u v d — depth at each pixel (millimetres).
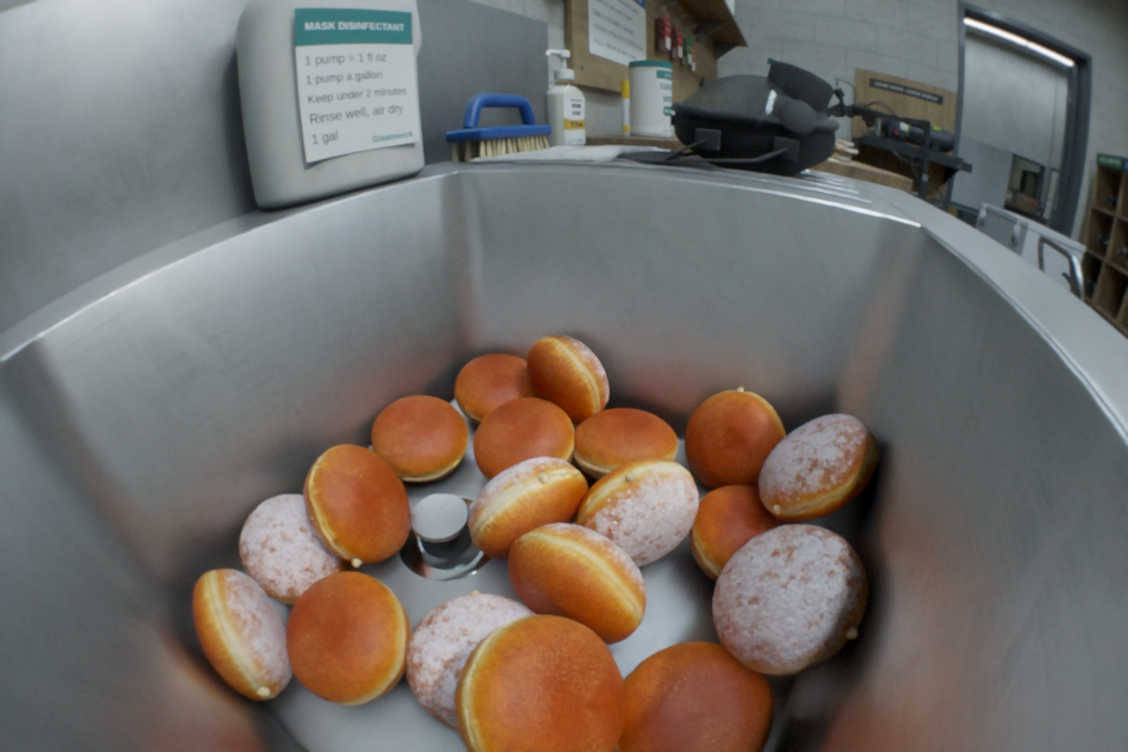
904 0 1296
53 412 112
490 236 393
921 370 177
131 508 163
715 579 239
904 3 1308
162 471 186
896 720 77
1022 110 4216
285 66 222
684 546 290
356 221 295
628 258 335
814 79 317
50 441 106
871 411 255
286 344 266
